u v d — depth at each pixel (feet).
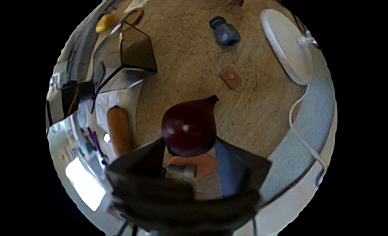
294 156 0.291
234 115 0.462
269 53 0.299
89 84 0.425
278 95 0.374
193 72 0.417
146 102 0.505
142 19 0.300
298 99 0.334
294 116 0.383
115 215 2.250
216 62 0.384
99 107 0.594
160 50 0.391
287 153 0.370
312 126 0.197
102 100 0.558
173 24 0.322
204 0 0.214
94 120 0.689
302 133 0.288
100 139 0.789
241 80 0.361
